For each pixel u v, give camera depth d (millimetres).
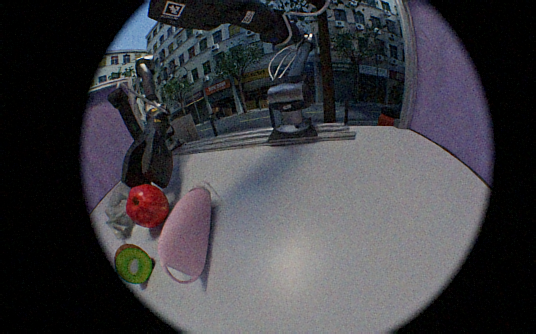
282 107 280
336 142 277
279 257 82
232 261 76
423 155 160
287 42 215
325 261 72
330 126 361
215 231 106
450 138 124
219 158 283
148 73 136
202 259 64
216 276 59
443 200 62
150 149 107
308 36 298
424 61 135
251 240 99
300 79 243
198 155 328
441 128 154
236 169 226
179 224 64
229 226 114
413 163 150
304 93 243
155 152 117
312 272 65
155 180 110
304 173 190
